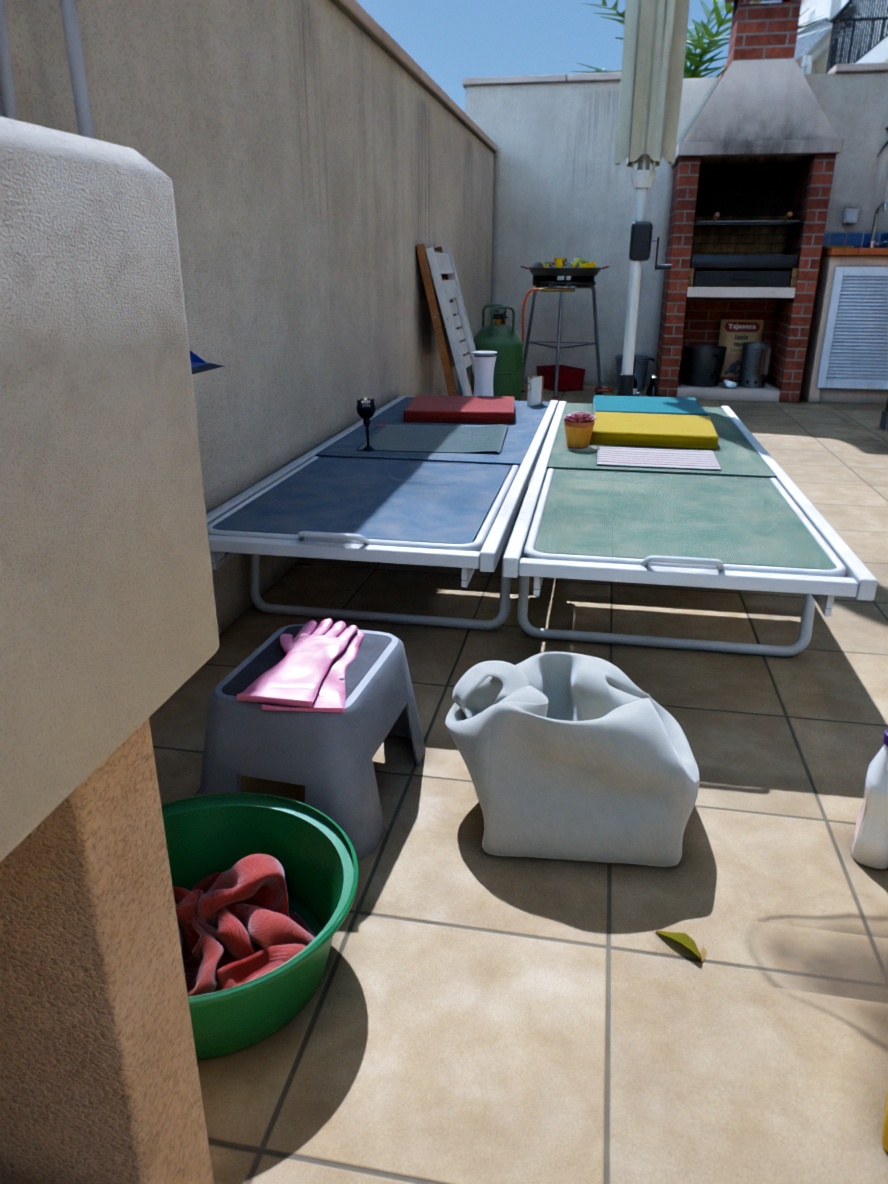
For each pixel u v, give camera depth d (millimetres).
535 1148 824
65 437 388
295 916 1099
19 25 1184
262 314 2080
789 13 4813
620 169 5568
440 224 4100
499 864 1214
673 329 5297
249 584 2117
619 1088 884
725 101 4918
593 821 1201
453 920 1110
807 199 4943
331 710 1178
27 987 573
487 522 1779
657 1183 793
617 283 5816
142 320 445
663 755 1178
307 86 2268
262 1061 913
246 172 1935
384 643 1393
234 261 1906
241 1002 875
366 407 2395
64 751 404
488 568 1599
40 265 363
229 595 2005
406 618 2014
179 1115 671
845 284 5038
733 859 1225
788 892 1161
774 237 5439
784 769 1444
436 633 1974
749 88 4905
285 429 2284
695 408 2953
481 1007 980
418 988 1005
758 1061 914
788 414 4890
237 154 1884
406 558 1623
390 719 1330
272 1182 793
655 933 1089
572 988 1006
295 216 2248
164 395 473
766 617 2068
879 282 4997
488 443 2522
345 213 2659
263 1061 913
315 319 2456
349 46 2585
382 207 3071
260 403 2106
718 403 5274
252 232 1990
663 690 1712
